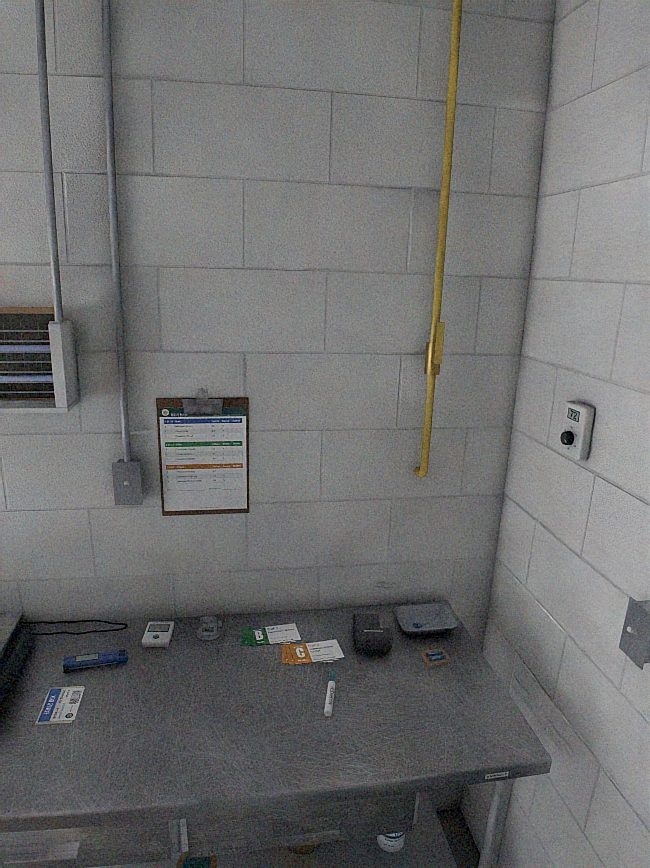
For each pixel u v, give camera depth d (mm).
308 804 1053
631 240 1096
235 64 1241
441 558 1679
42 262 1289
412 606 1618
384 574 1662
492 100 1349
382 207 1379
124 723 1188
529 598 1512
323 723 1211
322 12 1239
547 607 1423
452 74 1265
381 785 1069
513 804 1592
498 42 1314
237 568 1581
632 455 1109
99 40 1184
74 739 1137
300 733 1182
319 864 1528
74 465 1429
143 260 1324
